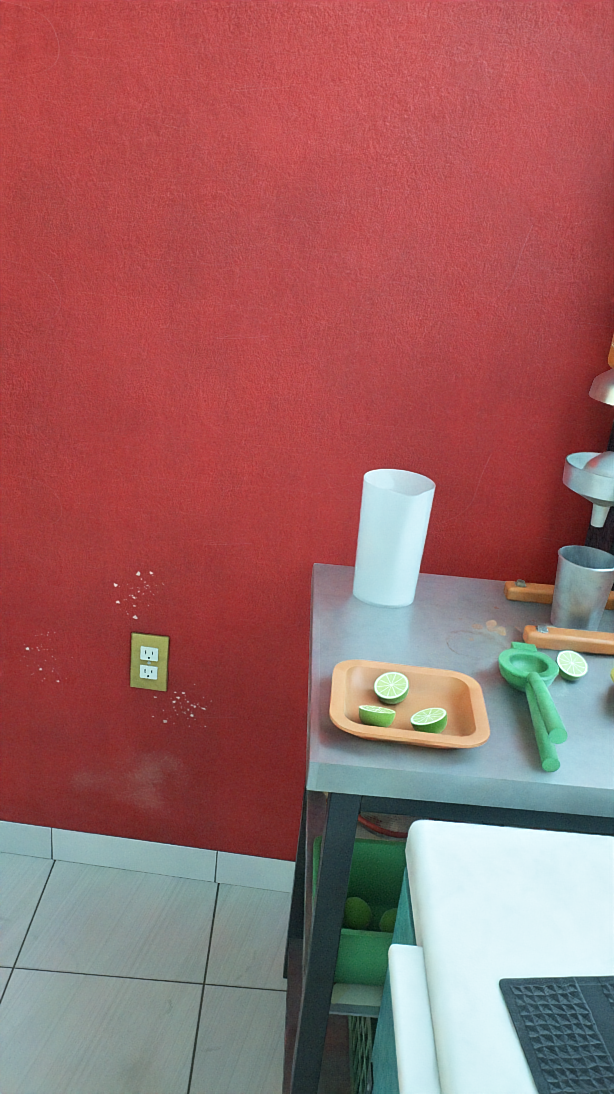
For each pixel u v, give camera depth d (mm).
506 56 1266
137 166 1362
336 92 1302
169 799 1798
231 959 1691
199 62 1303
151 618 1649
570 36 1251
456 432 1472
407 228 1362
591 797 928
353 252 1382
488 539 1536
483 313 1399
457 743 928
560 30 1249
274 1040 1544
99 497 1569
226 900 1824
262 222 1377
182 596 1627
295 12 1269
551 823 946
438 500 1518
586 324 1391
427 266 1380
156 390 1489
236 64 1299
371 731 932
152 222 1391
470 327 1408
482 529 1530
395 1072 824
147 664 1680
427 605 1280
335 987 1124
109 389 1495
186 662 1677
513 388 1437
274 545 1574
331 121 1316
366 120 1312
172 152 1351
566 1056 651
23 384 1505
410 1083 638
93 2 1286
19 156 1371
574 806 933
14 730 1768
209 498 1552
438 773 920
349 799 933
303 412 1481
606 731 1023
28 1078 1438
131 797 1804
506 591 1317
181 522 1573
